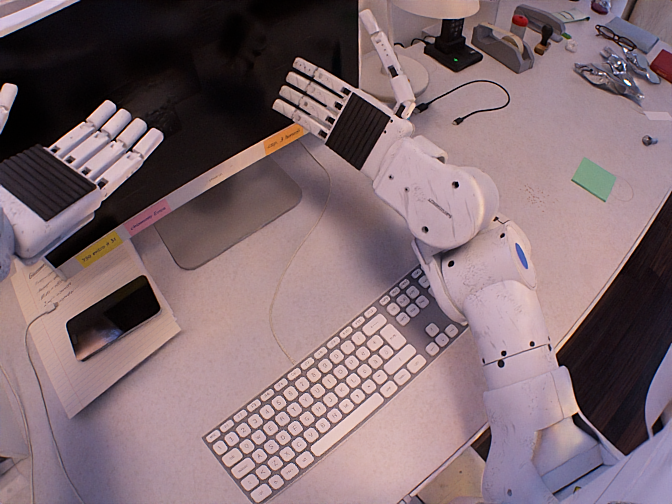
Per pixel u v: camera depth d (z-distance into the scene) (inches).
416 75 33.20
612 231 25.46
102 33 14.19
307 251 25.18
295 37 20.89
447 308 17.37
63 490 17.31
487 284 16.32
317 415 19.63
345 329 21.85
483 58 36.04
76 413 18.95
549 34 35.10
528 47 33.97
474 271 16.54
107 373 20.28
